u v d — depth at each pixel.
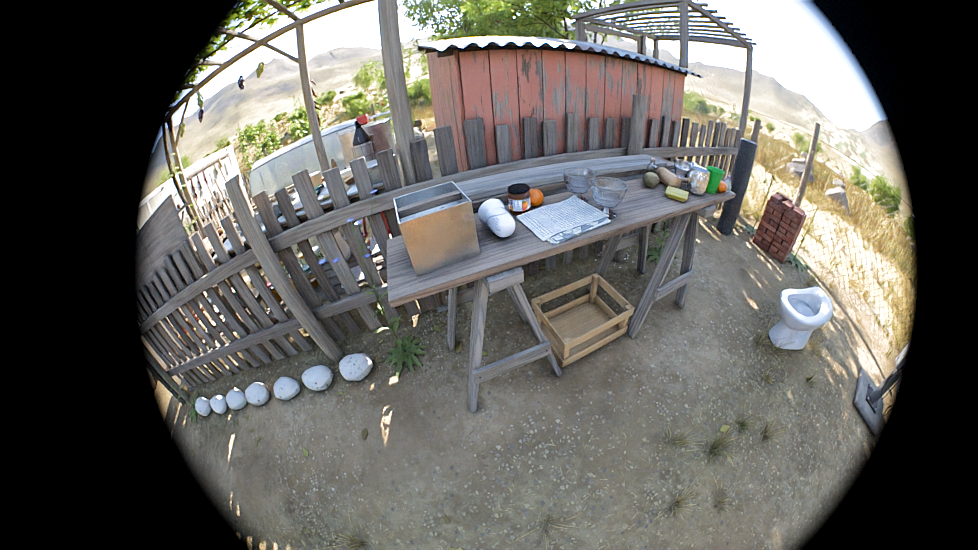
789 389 0.856
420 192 0.627
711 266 1.693
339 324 1.415
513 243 0.664
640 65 1.119
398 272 0.595
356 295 1.159
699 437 0.829
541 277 1.693
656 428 0.905
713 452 0.748
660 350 1.210
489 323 1.419
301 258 1.312
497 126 1.041
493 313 1.474
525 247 0.648
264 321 0.961
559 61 0.979
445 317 1.461
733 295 1.448
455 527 0.637
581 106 1.162
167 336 0.501
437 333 1.372
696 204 0.831
